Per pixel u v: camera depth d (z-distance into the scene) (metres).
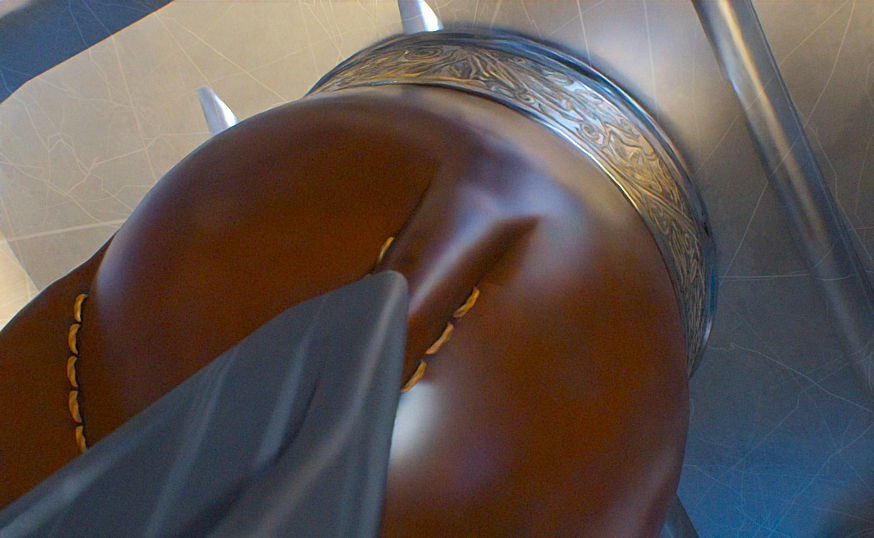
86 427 0.129
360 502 0.073
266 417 0.084
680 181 0.175
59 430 0.129
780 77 0.169
